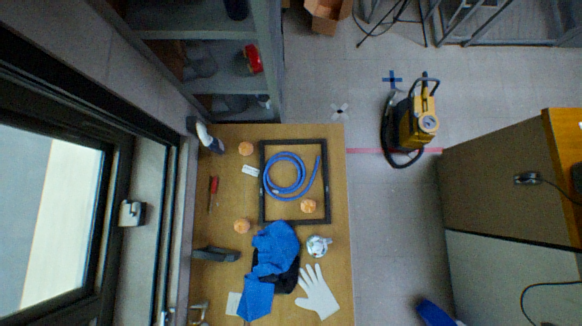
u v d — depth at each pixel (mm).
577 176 1016
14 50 356
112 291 762
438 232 1856
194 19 566
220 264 934
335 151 1036
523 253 1228
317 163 1010
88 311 672
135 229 820
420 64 2144
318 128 1055
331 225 974
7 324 504
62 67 431
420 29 2216
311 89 2069
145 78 658
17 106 505
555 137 1074
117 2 540
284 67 2105
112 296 761
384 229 1850
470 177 1583
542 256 1134
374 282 1773
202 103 1053
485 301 1473
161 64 685
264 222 953
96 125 676
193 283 918
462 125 2037
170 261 802
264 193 988
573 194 1024
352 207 1878
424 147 1955
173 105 813
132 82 604
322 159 1022
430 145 1995
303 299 914
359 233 1840
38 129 569
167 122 773
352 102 2054
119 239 795
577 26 1961
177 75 823
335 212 985
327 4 2196
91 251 716
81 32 458
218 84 858
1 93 475
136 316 767
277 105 983
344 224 976
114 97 557
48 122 586
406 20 2232
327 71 2107
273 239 925
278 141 1021
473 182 1557
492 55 2180
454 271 1752
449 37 2044
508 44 2207
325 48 2152
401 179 1931
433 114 1685
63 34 422
